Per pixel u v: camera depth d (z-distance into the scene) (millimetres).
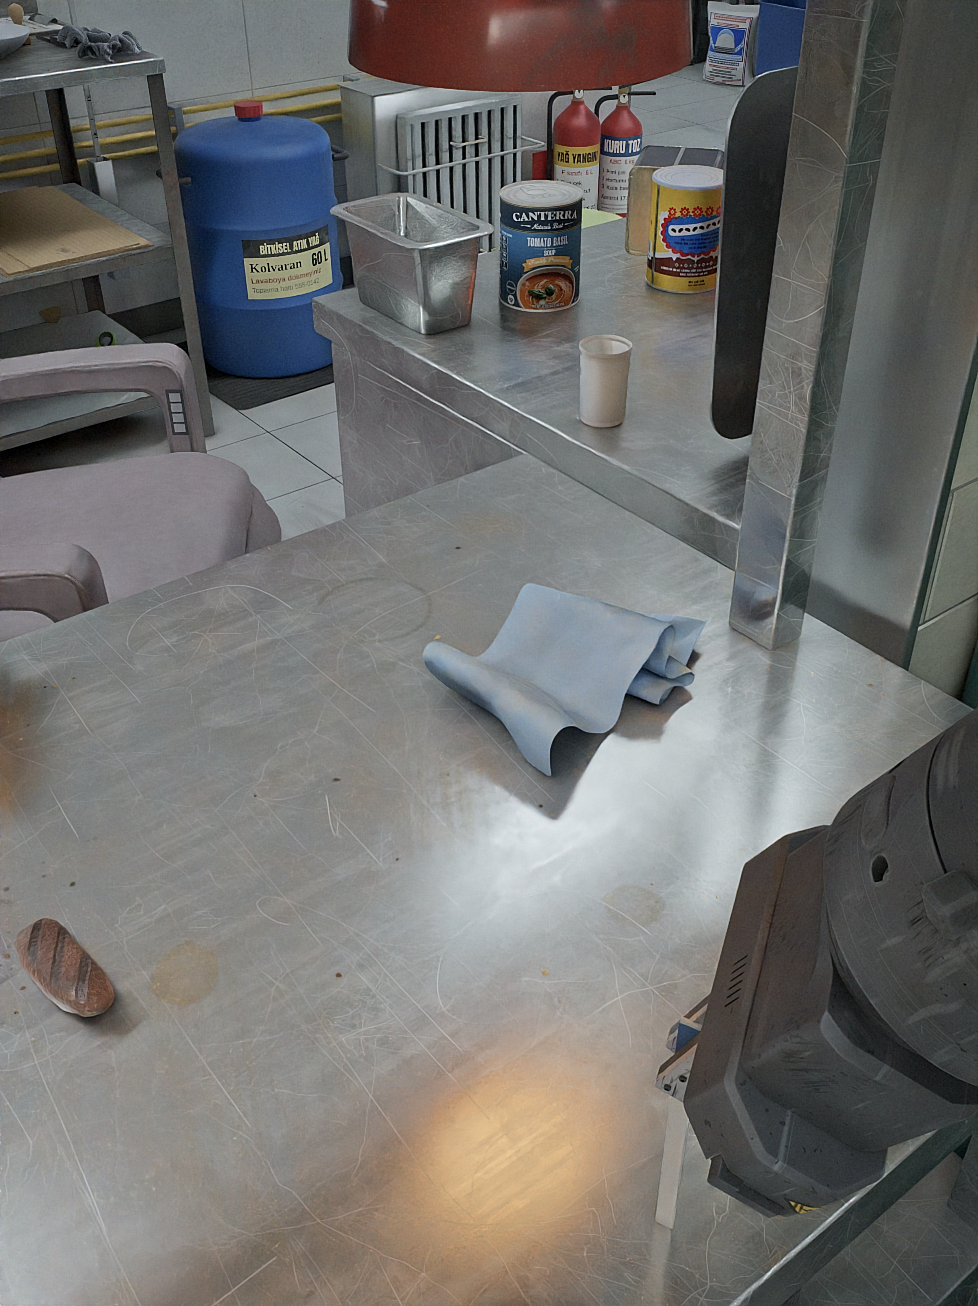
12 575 1434
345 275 3933
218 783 721
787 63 5064
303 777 725
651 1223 507
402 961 616
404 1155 532
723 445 1105
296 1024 586
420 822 695
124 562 1707
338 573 902
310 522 2764
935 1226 864
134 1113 549
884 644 841
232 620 855
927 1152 548
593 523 957
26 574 1435
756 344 1059
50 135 3161
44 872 666
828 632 840
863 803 333
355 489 1486
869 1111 342
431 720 767
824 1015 330
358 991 601
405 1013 591
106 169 3210
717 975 398
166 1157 532
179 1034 582
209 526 1807
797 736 753
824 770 728
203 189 3102
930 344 729
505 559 916
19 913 642
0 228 2880
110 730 760
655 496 1055
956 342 715
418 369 1278
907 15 667
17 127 3159
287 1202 515
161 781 723
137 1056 572
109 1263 495
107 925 636
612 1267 492
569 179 4041
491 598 875
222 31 3357
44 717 771
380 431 1389
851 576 842
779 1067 345
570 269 1350
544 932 630
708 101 5917
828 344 704
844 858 327
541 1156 531
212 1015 590
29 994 601
